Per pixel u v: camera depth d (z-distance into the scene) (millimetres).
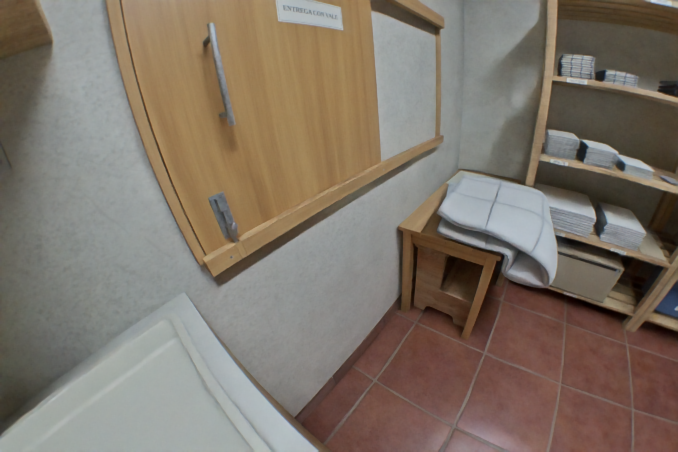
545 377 906
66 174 208
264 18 352
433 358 1109
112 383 221
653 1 367
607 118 950
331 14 461
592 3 572
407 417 876
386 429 841
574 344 1005
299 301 693
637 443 502
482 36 1159
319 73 499
